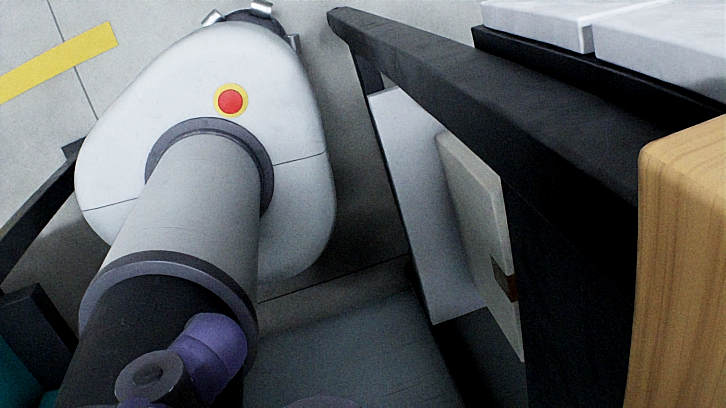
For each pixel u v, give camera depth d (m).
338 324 1.118
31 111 0.832
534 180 0.186
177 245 0.375
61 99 0.836
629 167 0.132
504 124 0.198
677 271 0.062
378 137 0.761
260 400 0.970
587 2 0.218
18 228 0.582
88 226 0.957
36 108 0.832
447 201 0.803
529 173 0.189
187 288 0.348
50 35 0.780
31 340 0.485
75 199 0.927
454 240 0.839
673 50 0.139
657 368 0.074
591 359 0.290
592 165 0.140
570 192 0.157
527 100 0.199
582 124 0.165
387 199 1.041
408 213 0.801
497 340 0.932
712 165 0.054
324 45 0.883
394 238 1.086
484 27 0.305
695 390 0.062
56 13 0.765
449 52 0.310
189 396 0.069
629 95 0.171
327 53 0.890
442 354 0.856
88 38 0.797
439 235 0.829
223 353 0.076
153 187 0.492
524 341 0.447
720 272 0.052
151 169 0.657
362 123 0.960
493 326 0.968
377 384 0.927
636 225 0.121
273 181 0.695
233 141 0.647
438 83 0.279
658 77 0.153
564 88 0.200
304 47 0.878
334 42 0.883
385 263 1.111
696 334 0.060
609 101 0.187
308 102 0.664
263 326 1.135
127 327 0.293
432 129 0.745
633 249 0.126
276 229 0.736
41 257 0.967
